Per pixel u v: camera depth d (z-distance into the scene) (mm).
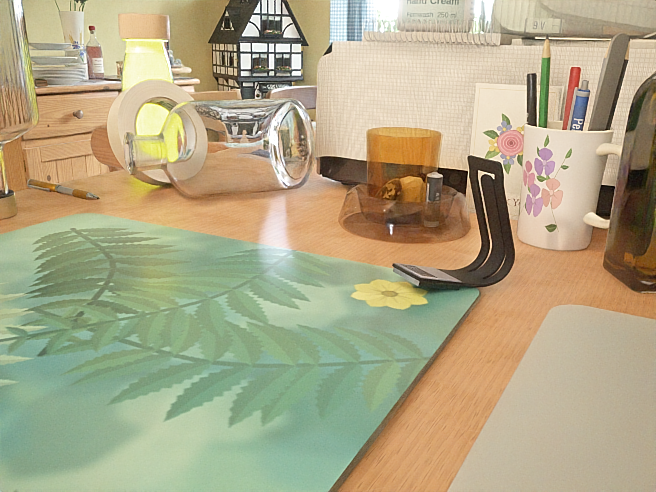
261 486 246
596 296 462
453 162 698
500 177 437
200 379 323
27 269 467
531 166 557
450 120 689
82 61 2922
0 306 403
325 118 744
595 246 578
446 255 543
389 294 438
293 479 251
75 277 454
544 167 545
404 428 298
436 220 594
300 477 252
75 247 518
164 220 625
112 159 1460
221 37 3806
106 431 278
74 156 2718
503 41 664
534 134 547
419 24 691
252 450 268
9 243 524
